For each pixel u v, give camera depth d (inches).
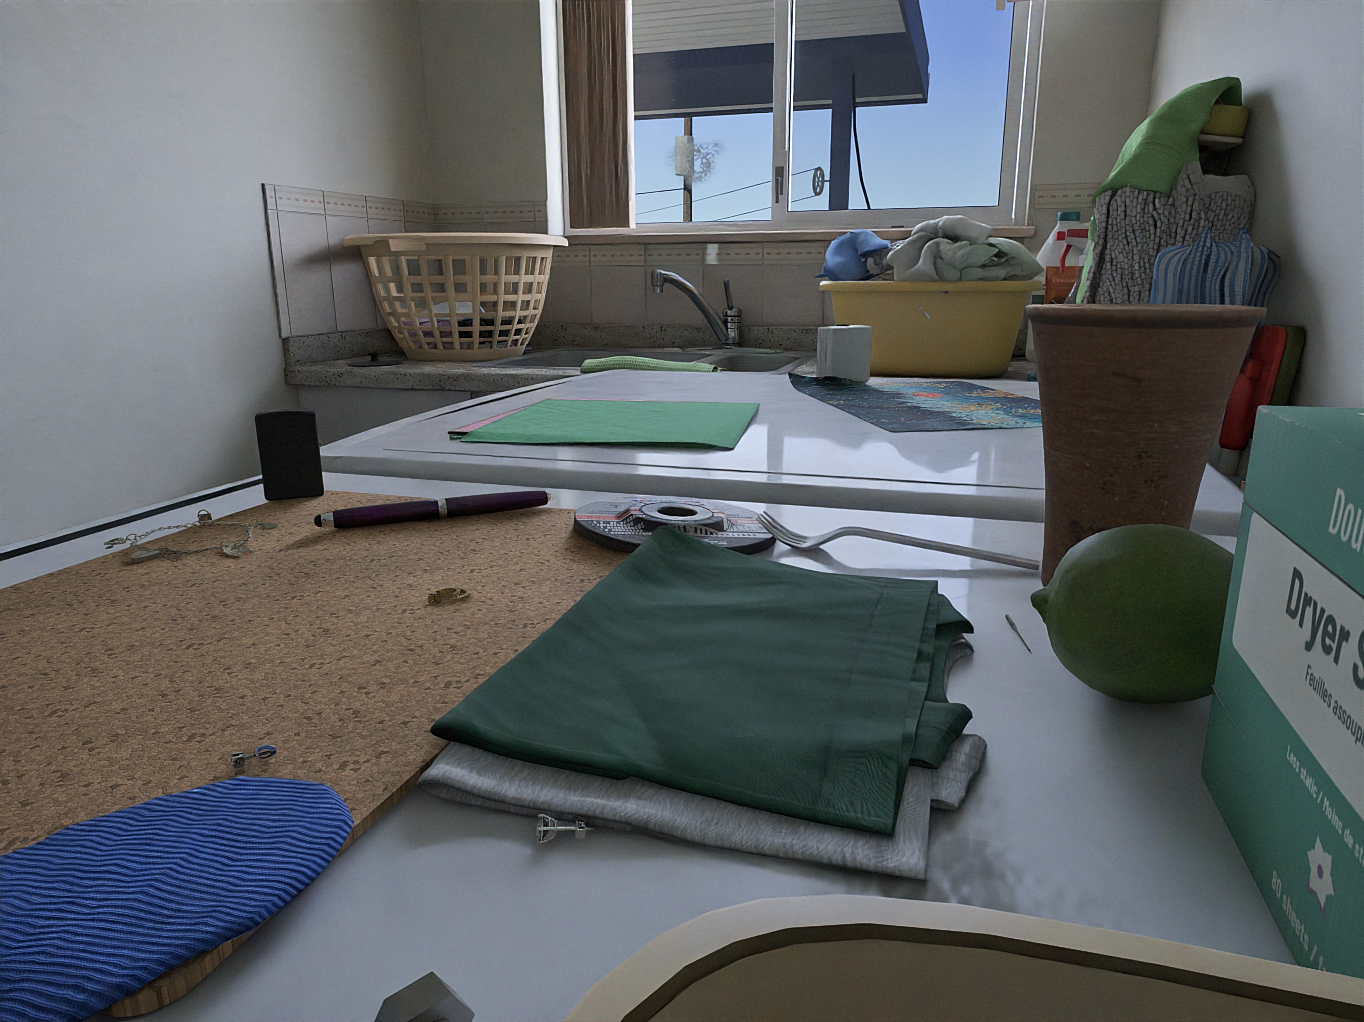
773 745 10.61
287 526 20.58
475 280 76.43
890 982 4.15
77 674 13.00
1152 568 11.36
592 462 27.25
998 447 28.95
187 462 68.29
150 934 7.66
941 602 15.17
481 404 42.94
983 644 14.31
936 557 18.67
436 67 92.50
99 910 7.96
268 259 74.58
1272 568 8.72
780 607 14.95
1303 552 8.01
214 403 70.32
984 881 8.72
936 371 65.46
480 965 7.73
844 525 21.06
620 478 25.72
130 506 63.88
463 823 9.73
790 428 32.70
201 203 67.81
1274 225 39.99
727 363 83.14
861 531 18.79
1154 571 11.34
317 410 78.44
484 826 9.67
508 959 7.80
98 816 9.58
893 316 64.61
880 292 64.18
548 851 9.25
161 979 7.35
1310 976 3.87
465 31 90.67
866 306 64.91
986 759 10.94
